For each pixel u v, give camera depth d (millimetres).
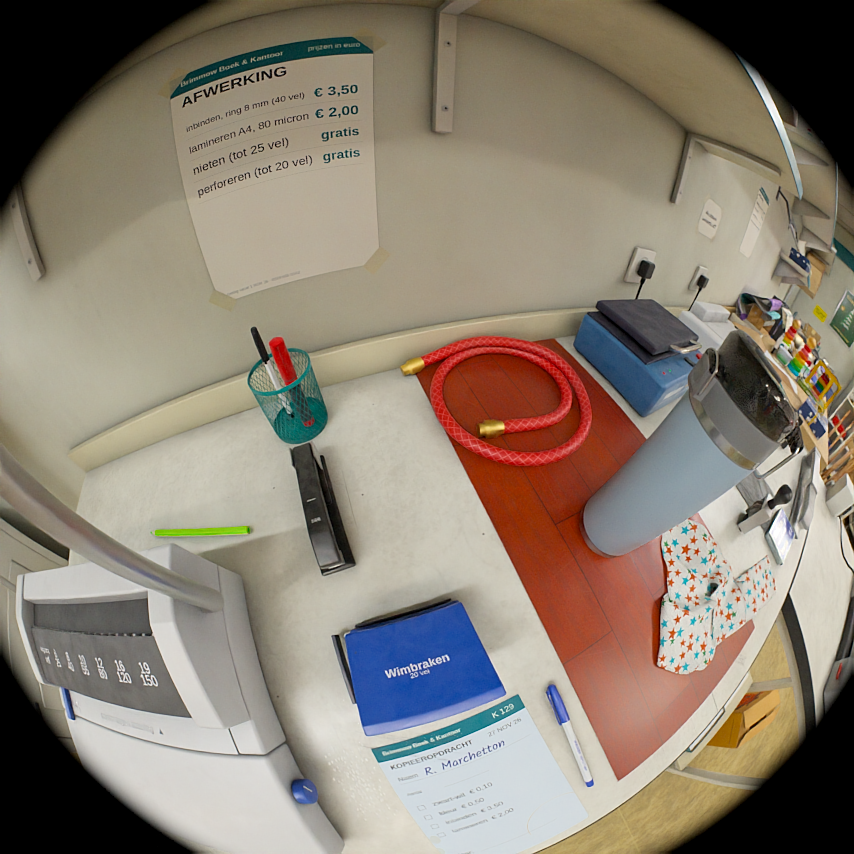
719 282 604
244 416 387
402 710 134
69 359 181
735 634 174
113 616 113
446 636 185
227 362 339
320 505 264
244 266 257
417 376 441
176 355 290
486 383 436
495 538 291
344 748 148
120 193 107
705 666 161
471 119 203
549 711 173
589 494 321
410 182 255
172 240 188
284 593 243
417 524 300
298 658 203
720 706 116
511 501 317
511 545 285
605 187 306
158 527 264
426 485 329
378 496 319
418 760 145
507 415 397
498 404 409
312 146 185
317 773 123
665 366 370
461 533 295
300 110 146
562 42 96
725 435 114
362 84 142
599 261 429
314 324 358
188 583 129
